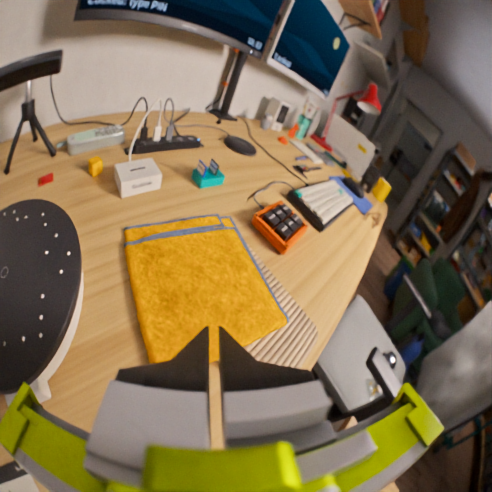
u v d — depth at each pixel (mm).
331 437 53
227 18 362
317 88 797
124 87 429
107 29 280
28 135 245
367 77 1363
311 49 604
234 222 335
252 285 254
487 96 809
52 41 184
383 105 2153
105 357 142
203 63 552
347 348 616
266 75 759
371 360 356
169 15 279
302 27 504
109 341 153
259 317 228
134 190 274
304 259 349
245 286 248
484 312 348
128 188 264
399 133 4185
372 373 350
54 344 97
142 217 263
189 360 81
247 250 294
